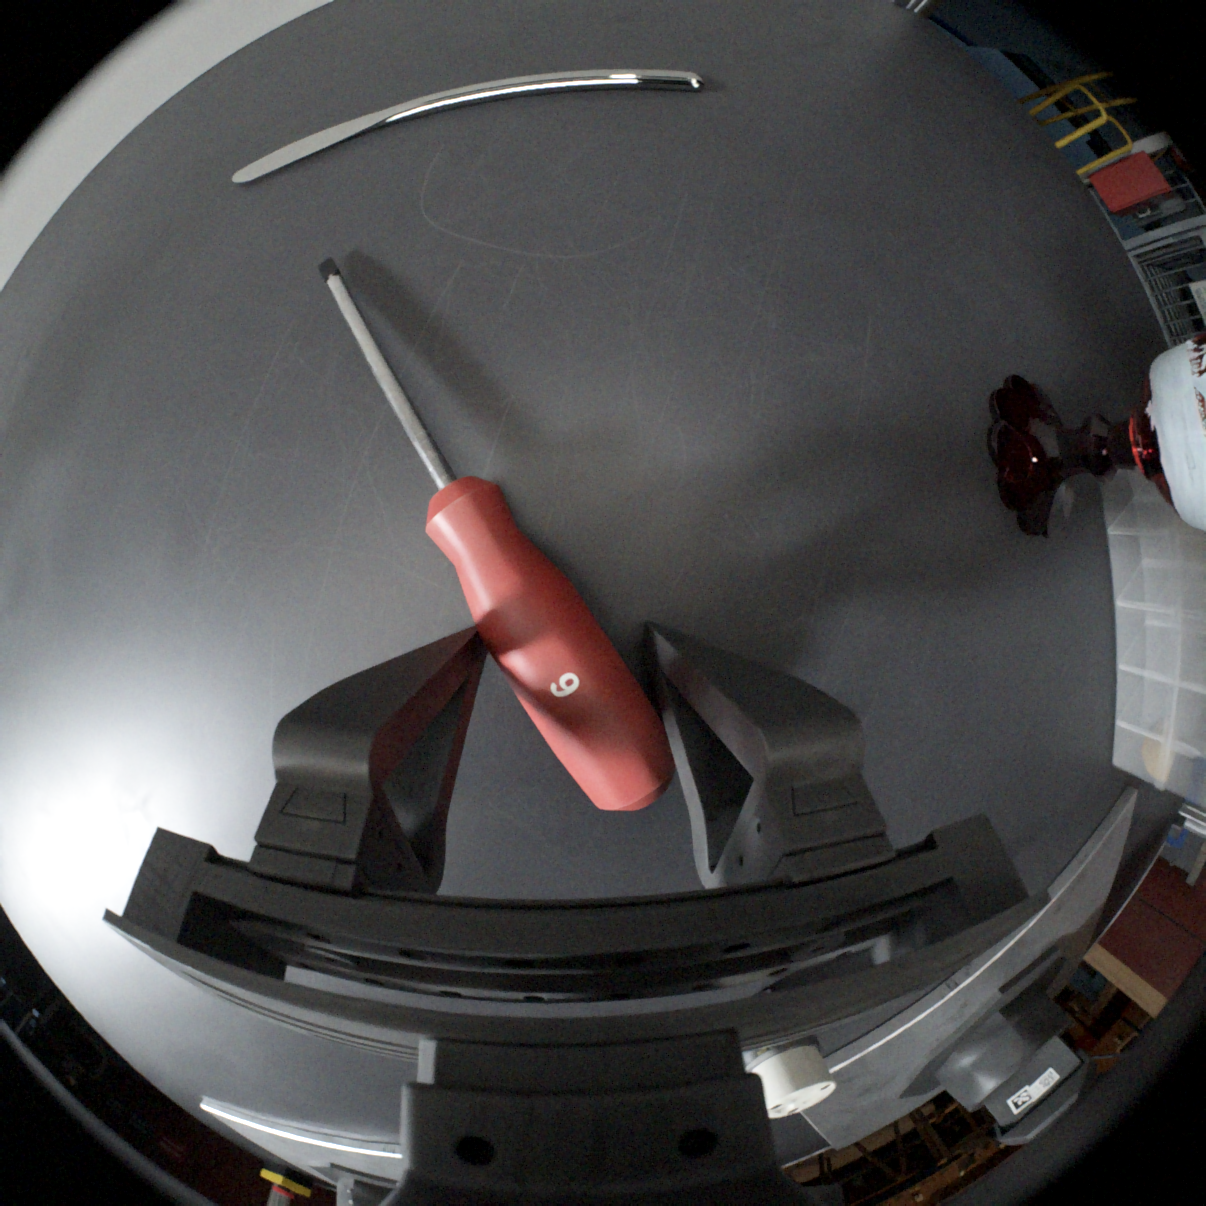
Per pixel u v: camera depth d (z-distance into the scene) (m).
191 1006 0.158
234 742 0.146
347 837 0.060
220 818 0.148
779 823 0.066
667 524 0.152
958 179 0.144
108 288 0.111
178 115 0.088
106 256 0.106
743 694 0.088
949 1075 0.184
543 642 0.123
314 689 0.147
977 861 0.056
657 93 0.130
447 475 0.131
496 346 0.141
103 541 0.130
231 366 0.131
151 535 0.134
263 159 0.112
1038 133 0.140
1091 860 0.193
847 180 0.142
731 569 0.155
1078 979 0.581
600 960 0.053
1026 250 0.153
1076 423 0.166
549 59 0.122
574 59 0.123
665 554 0.153
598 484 0.149
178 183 0.107
